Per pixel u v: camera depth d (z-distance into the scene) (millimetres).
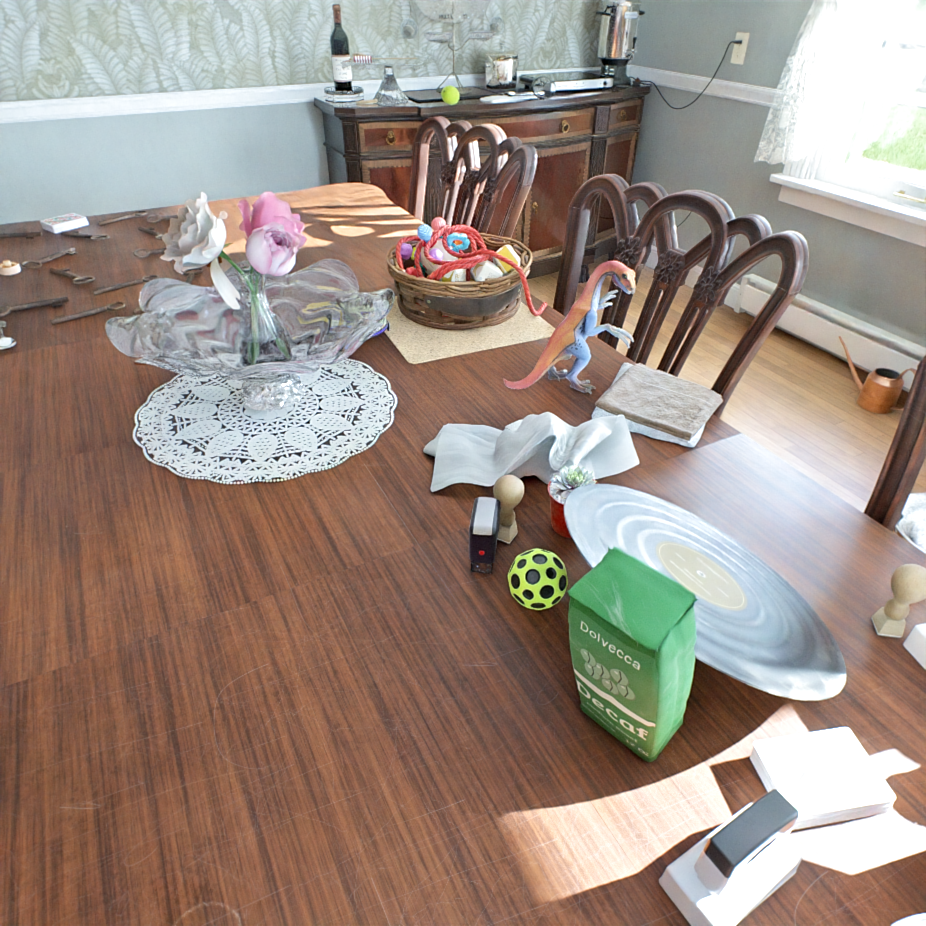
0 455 929
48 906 485
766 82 2802
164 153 2702
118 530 807
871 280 2634
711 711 616
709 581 656
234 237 1677
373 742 589
